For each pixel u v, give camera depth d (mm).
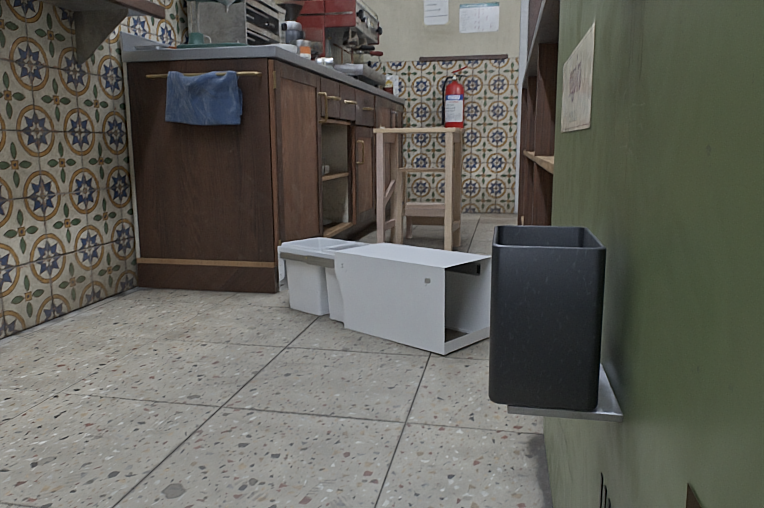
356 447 1142
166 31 2607
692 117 272
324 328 1880
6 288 1804
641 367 357
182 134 2290
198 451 1131
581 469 601
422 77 4863
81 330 1874
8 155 1798
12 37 1801
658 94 335
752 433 198
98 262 2211
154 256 2396
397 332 1730
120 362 1596
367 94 3633
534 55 2235
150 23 2489
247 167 2260
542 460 1091
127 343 1748
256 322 1947
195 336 1809
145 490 1004
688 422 266
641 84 379
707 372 243
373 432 1201
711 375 238
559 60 1001
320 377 1485
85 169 2129
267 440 1171
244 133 2241
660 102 330
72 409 1314
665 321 308
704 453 244
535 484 1015
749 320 203
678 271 287
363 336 1799
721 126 235
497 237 457
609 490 448
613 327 450
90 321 1969
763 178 195
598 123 553
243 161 2259
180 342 1755
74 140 2071
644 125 367
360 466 1075
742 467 206
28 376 1503
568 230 487
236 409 1309
